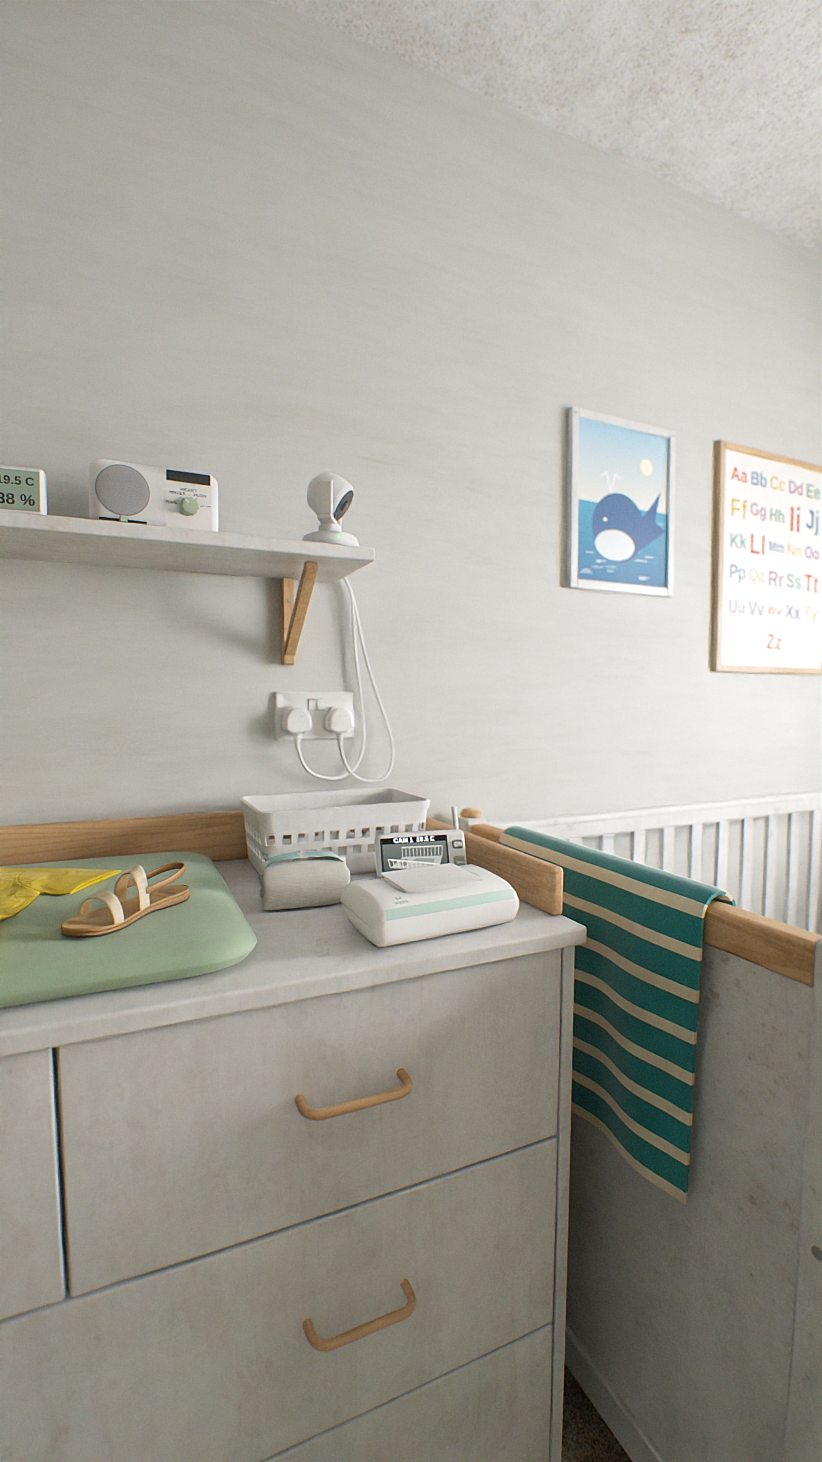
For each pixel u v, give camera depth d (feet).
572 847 3.091
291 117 3.503
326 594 3.736
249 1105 1.964
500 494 4.193
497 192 4.071
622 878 2.705
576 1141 3.108
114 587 3.264
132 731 3.336
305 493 3.653
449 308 3.971
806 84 3.871
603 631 4.610
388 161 3.753
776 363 5.244
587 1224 3.041
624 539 4.610
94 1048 1.770
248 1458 2.018
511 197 4.116
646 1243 2.685
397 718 3.966
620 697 4.708
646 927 2.550
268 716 3.631
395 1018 2.160
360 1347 2.169
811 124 4.155
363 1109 2.127
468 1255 2.338
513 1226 2.419
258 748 3.616
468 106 3.953
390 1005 2.149
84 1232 1.780
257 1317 2.008
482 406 4.104
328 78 3.577
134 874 2.204
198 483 2.921
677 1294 2.530
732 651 5.139
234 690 3.544
